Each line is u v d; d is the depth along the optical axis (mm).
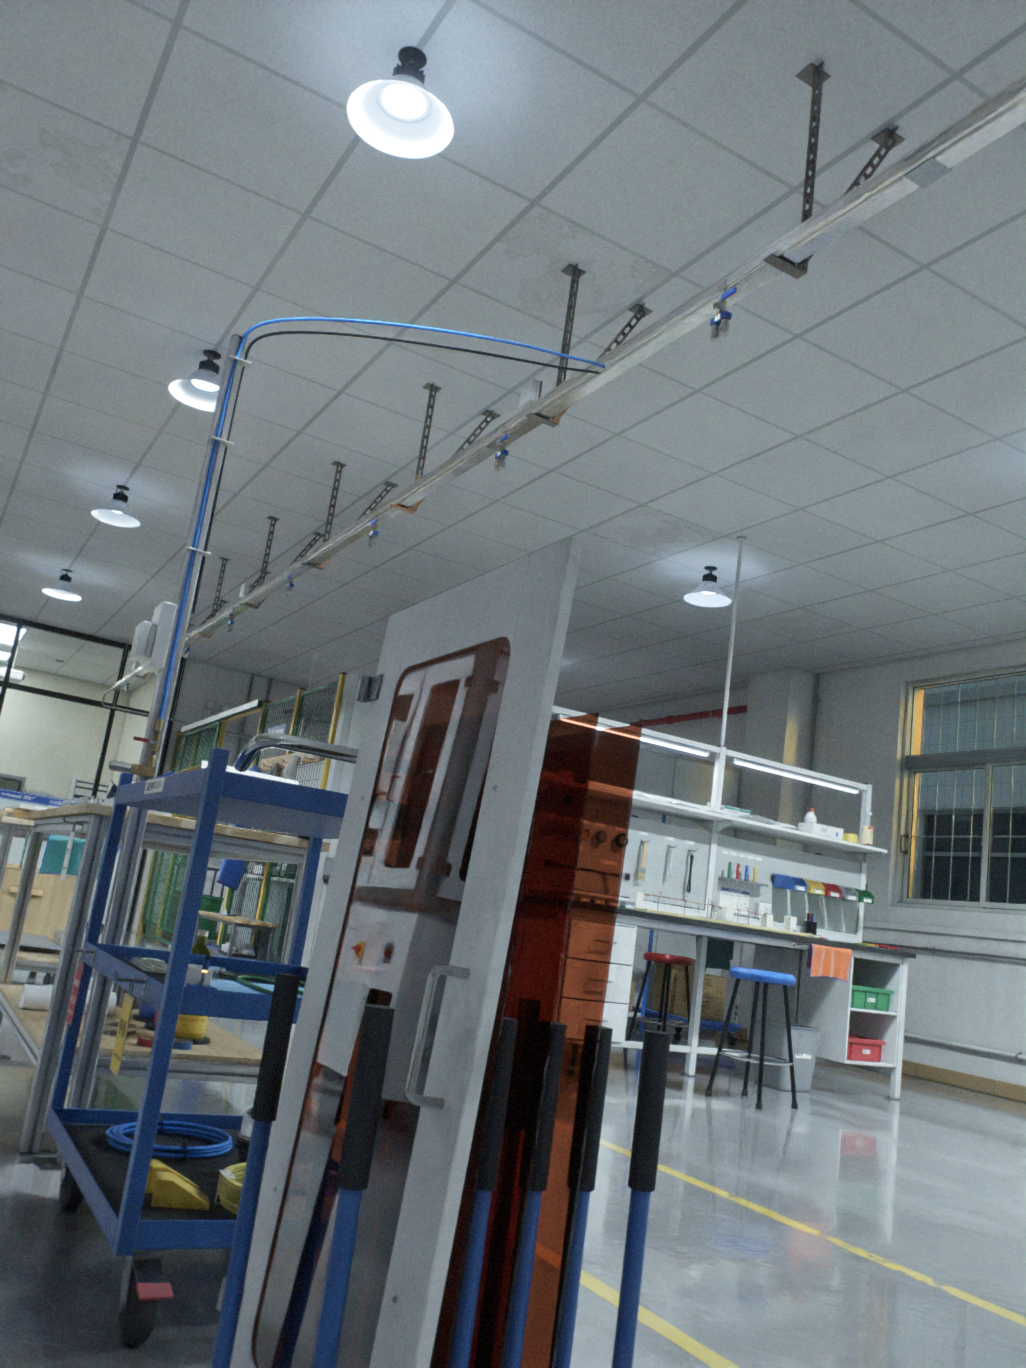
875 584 6814
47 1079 2467
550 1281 1106
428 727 1305
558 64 3056
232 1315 1199
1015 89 2202
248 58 3192
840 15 2765
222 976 2216
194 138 3574
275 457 6143
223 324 4752
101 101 3457
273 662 11718
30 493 7335
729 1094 5180
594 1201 2740
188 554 2687
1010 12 2683
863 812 6586
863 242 3626
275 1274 1235
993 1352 2000
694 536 6445
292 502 6817
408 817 1270
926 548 6130
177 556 8317
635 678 10151
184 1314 1664
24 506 7629
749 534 6294
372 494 6497
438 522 6810
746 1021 8489
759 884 6010
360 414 5450
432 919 1150
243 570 8443
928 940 7557
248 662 11903
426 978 1124
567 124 3282
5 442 6479
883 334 4134
